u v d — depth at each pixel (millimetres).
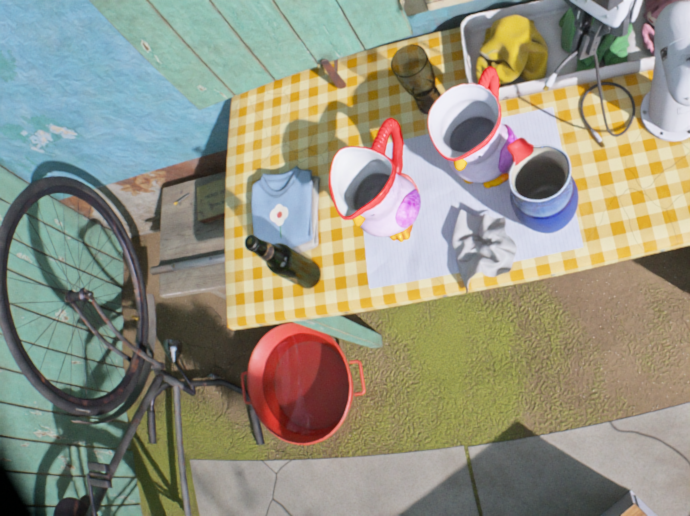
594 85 1219
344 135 1199
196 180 1554
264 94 1253
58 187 1162
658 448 1588
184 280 1423
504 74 1201
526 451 1596
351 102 1232
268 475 1542
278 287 1065
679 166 1146
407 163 1167
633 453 1585
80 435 1262
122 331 1708
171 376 1506
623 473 1560
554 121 1194
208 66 1035
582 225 1104
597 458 1583
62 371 1287
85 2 871
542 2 1264
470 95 1025
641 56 1247
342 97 1238
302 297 1056
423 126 1201
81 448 1239
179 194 1536
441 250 1092
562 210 1000
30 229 1301
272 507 1494
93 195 1327
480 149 982
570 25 1181
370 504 1519
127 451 1482
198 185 1547
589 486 1547
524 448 1600
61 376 1273
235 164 1181
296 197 1103
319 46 1116
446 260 1083
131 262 1464
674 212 1108
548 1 1265
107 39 988
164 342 1555
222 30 968
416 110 1217
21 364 848
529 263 1078
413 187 1094
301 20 1032
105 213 1376
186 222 1498
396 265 1081
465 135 1153
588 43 825
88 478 897
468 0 1215
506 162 1075
